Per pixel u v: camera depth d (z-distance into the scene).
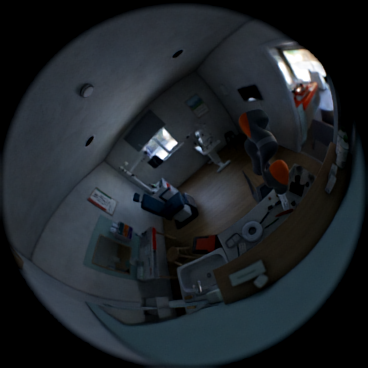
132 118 2.094
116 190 2.403
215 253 0.823
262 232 0.636
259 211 0.754
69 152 0.684
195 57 0.919
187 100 2.255
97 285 0.674
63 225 0.820
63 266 0.454
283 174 0.367
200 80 1.949
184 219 2.487
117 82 0.550
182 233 2.328
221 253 0.786
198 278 0.850
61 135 0.408
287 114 0.922
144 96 1.450
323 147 0.691
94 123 0.826
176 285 1.505
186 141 2.916
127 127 2.343
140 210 2.685
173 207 2.207
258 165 0.950
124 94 0.869
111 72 0.364
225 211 1.929
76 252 0.775
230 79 1.328
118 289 0.860
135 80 0.748
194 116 2.552
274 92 0.809
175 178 3.502
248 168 1.185
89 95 0.401
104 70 0.289
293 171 0.606
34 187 0.259
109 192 2.155
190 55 0.784
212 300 0.306
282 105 0.880
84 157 1.179
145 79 0.882
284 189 0.415
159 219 3.081
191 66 1.309
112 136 1.844
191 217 2.417
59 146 0.456
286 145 1.470
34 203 0.276
